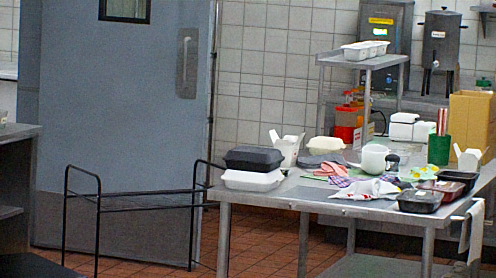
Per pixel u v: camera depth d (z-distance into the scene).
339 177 5.596
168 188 7.644
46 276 5.348
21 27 7.881
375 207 5.124
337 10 8.924
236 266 7.792
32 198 7.985
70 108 7.783
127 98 7.662
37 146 7.879
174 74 7.554
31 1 7.841
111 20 7.636
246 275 7.601
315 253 8.226
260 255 8.092
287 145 5.856
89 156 7.779
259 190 5.285
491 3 8.598
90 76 7.720
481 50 8.652
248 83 9.180
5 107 9.116
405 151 6.228
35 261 5.572
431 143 6.174
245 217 9.144
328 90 9.006
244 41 9.155
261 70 9.140
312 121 9.066
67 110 7.791
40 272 5.403
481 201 5.419
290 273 7.704
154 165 7.655
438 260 8.234
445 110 6.171
